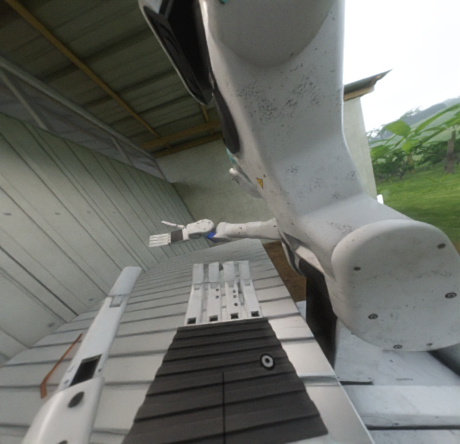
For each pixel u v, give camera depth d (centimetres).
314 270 24.6
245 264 14.6
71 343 34.6
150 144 175.3
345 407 11.7
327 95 11.2
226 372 5.8
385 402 24.0
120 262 81.0
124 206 104.8
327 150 13.8
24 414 19.5
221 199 223.3
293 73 10.1
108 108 122.6
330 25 8.9
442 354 35.9
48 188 65.5
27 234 52.6
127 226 98.7
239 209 226.9
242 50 8.9
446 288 12.6
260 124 12.1
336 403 12.0
